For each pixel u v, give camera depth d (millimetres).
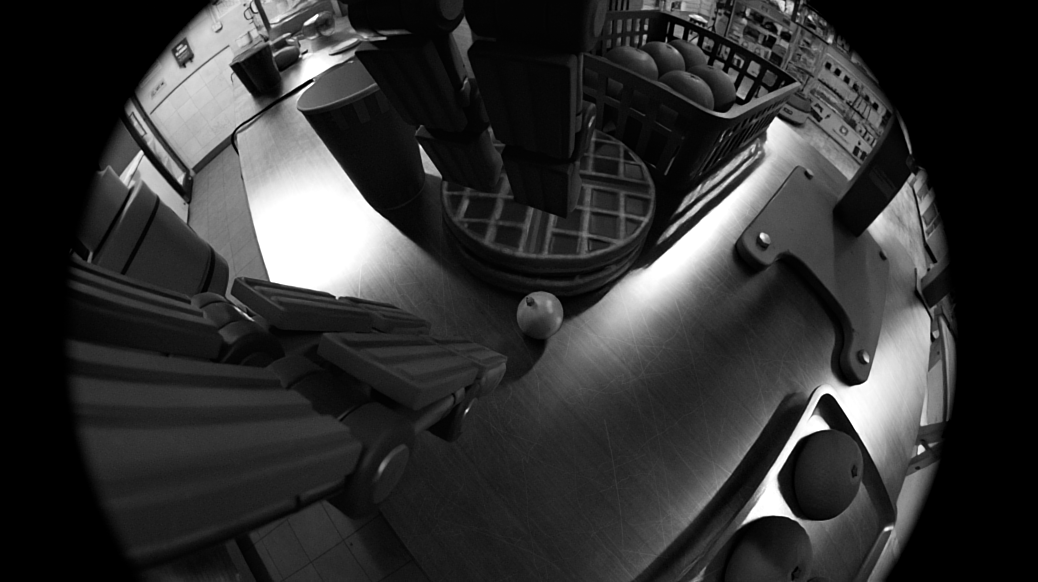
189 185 1969
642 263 241
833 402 171
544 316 188
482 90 51
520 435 198
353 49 534
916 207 1576
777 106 256
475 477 189
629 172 232
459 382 56
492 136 256
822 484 140
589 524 174
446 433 64
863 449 151
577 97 50
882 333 199
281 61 559
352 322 64
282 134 381
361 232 272
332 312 58
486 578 164
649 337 217
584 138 65
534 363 215
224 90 1752
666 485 178
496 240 211
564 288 217
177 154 1804
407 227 269
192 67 1250
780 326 213
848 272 213
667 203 265
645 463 185
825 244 227
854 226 226
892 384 177
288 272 262
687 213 260
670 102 191
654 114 216
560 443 194
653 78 287
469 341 100
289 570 890
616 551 166
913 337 190
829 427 175
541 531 174
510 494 184
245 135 414
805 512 150
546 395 206
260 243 283
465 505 183
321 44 633
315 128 184
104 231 247
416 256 256
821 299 219
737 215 258
